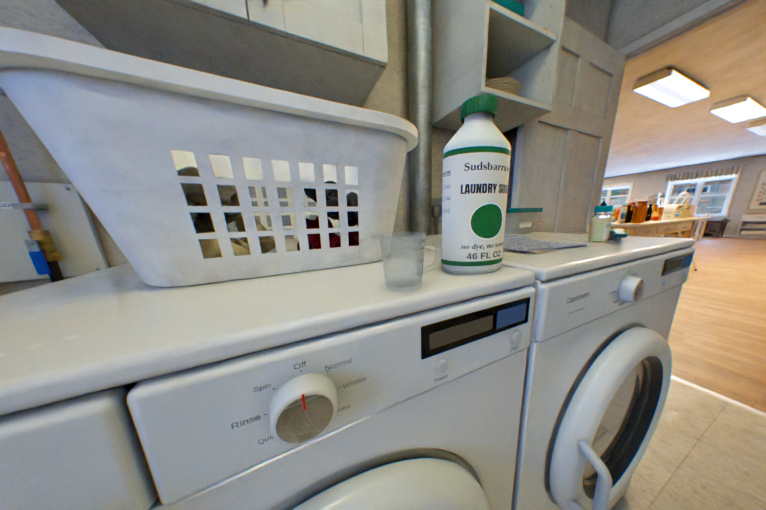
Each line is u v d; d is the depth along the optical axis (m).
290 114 0.300
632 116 3.643
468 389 0.321
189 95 0.254
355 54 0.593
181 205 0.281
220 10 0.470
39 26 0.574
